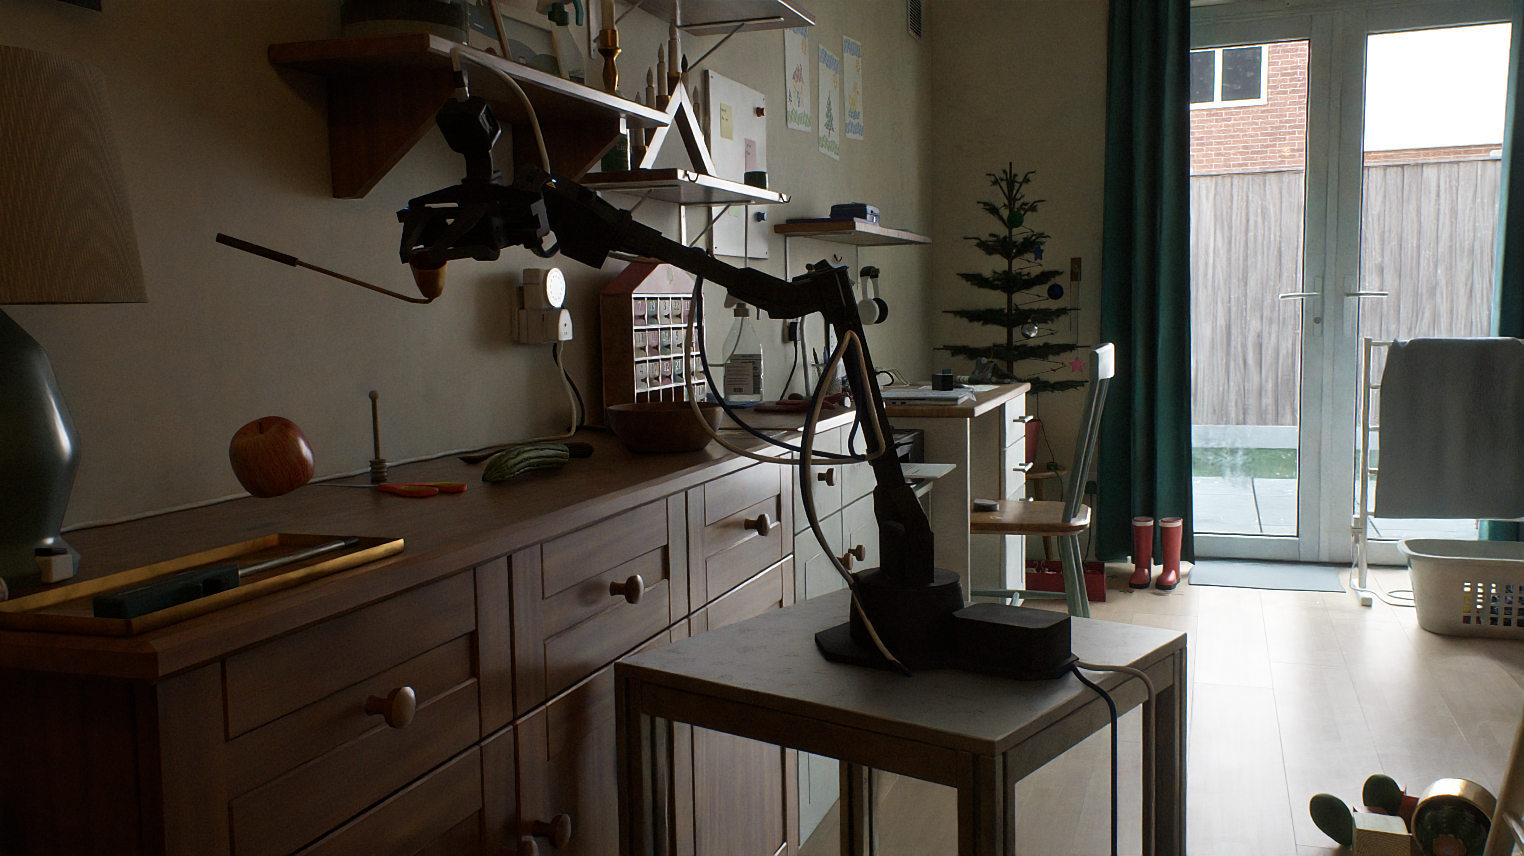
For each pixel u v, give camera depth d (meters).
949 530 3.244
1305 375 4.912
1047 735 1.285
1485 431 4.235
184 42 1.445
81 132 0.994
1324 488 4.920
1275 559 5.009
